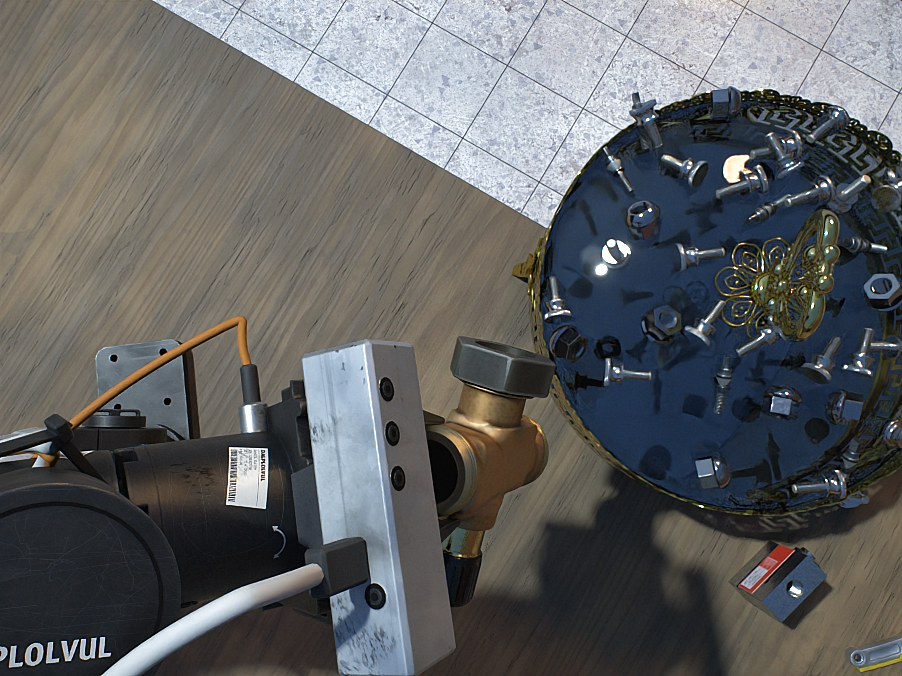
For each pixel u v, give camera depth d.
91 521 0.167
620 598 0.590
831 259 0.415
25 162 0.627
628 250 0.507
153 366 0.280
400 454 0.205
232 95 0.632
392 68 0.634
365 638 0.198
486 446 0.351
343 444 0.204
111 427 0.481
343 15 0.638
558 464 0.601
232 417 0.605
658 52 0.635
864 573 0.592
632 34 0.636
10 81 0.634
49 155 0.627
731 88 0.515
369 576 0.198
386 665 0.194
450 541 0.376
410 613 0.195
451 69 0.633
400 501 0.201
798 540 0.595
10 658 0.157
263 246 0.619
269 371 0.609
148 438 0.475
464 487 0.332
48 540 0.163
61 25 0.639
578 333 0.509
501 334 0.612
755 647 0.587
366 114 0.630
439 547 0.213
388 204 0.623
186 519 0.238
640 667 0.585
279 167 0.626
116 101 0.632
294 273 0.617
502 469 0.369
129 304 0.615
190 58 0.636
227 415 0.605
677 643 0.587
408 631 0.193
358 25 0.638
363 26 0.637
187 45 0.637
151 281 0.616
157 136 0.629
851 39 0.636
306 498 0.227
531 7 0.639
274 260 0.618
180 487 0.242
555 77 0.633
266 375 0.608
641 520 0.596
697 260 0.484
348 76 0.633
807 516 0.597
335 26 0.637
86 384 0.608
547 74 0.633
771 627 0.588
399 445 0.206
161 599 0.173
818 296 0.418
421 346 0.611
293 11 0.639
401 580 0.195
